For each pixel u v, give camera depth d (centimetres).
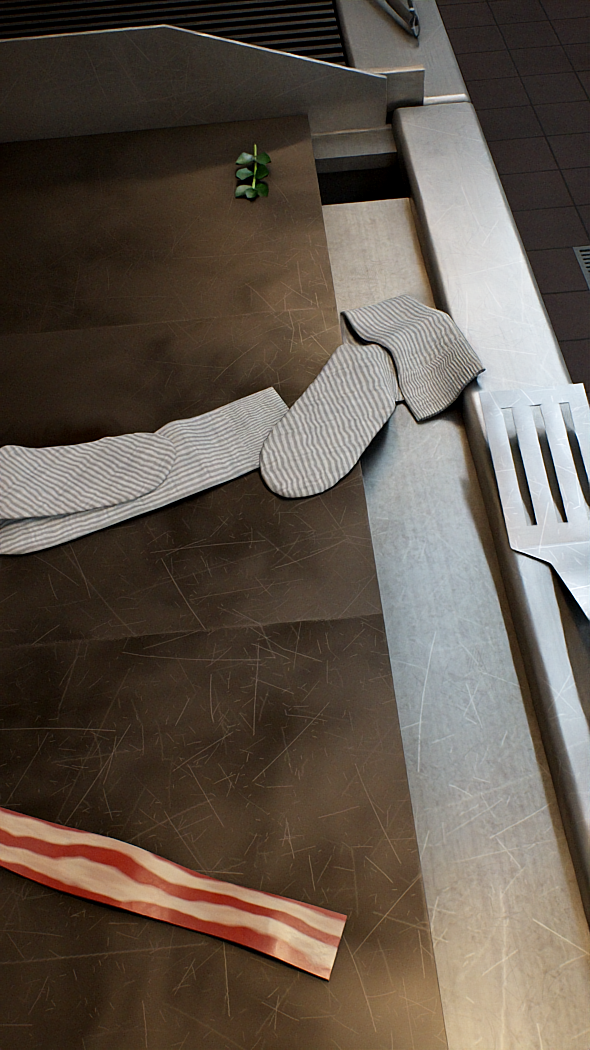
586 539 64.9
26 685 60.3
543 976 50.7
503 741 58.9
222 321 80.5
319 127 101.1
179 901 51.4
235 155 95.7
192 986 49.1
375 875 52.0
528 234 233.8
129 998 48.9
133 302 82.7
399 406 76.7
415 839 53.1
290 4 116.4
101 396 75.8
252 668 60.2
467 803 56.6
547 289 221.0
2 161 97.5
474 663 62.3
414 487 71.5
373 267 87.6
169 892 51.6
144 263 85.9
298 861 52.7
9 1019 48.6
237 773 56.0
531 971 50.9
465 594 65.5
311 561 65.0
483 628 63.8
